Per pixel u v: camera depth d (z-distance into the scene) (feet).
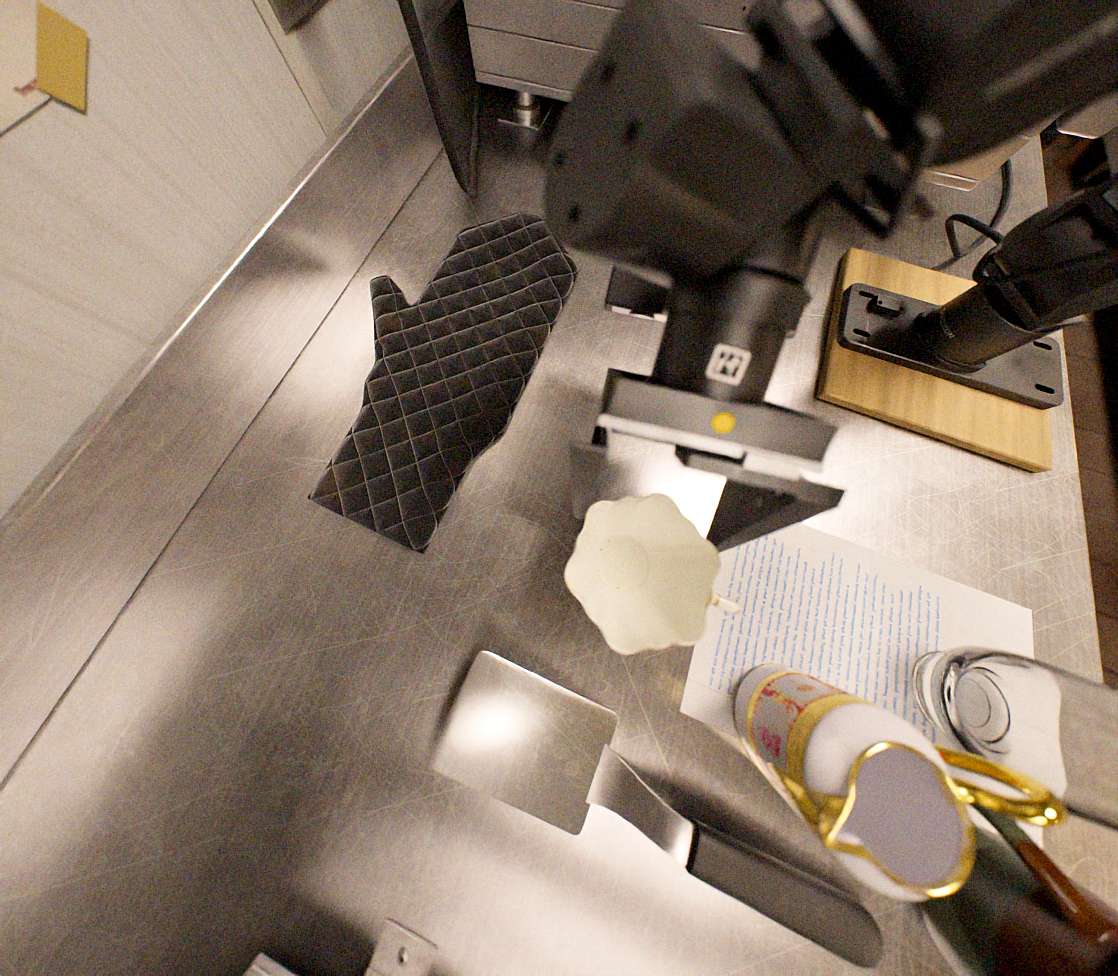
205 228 0.922
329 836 0.787
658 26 0.313
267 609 0.942
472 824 0.789
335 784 0.817
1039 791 0.534
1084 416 4.146
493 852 0.773
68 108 0.662
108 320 0.809
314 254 1.127
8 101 0.601
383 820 0.794
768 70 0.409
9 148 0.618
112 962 0.727
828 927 0.684
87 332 0.783
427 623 0.924
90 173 0.712
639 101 0.324
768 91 0.408
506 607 0.934
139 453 0.862
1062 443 1.056
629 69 0.337
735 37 1.077
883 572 0.945
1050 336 1.178
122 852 0.783
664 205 0.356
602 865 0.763
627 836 0.778
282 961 0.723
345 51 1.109
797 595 0.930
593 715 0.840
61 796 0.818
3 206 0.632
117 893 0.761
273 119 0.985
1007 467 1.035
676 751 0.827
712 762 0.819
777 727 0.690
